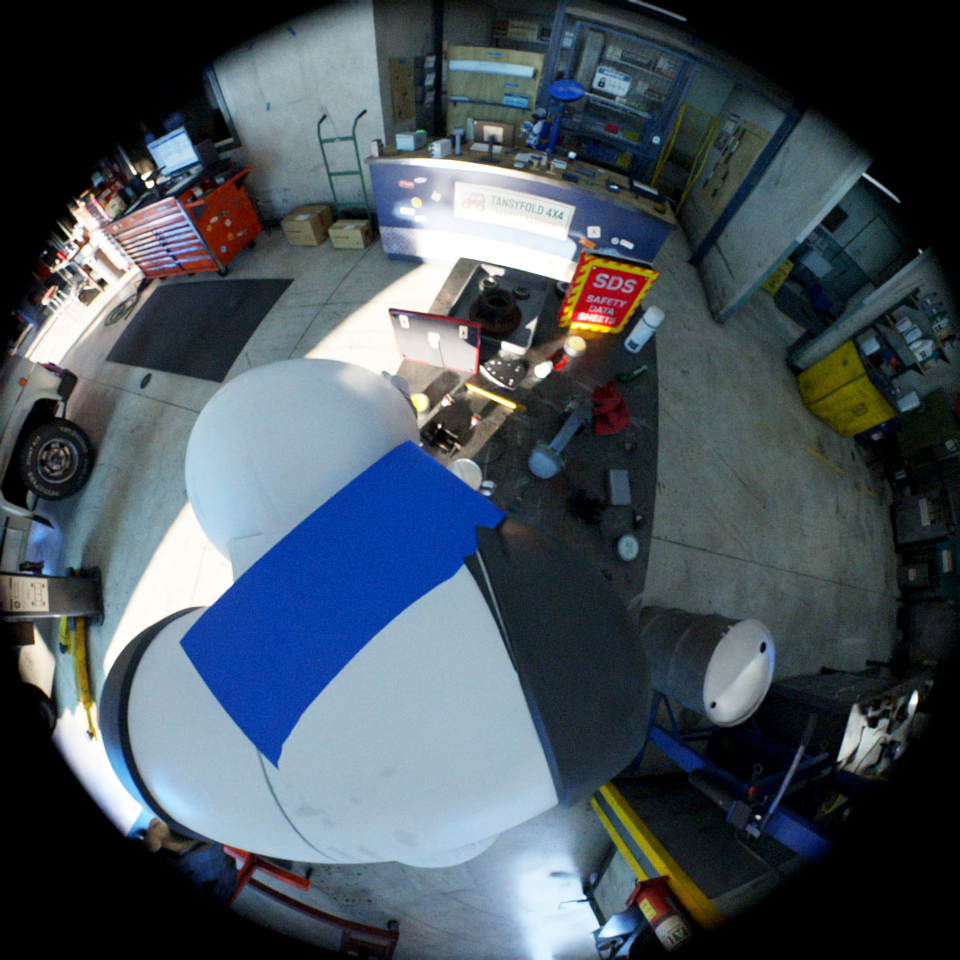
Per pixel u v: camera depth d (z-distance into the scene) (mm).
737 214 1869
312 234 2077
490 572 72
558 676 56
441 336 761
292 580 61
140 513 1378
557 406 895
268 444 74
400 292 2062
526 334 962
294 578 62
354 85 982
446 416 850
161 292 1963
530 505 802
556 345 965
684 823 771
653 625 1317
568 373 935
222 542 78
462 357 833
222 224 1616
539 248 1822
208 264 1830
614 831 890
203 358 1759
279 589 59
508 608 65
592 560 776
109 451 1444
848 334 1634
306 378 84
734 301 2116
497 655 60
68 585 868
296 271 2087
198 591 1325
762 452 2015
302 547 66
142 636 57
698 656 912
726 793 615
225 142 1191
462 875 964
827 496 2015
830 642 1588
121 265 1870
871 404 1678
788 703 1048
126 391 1608
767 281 2830
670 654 1068
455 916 804
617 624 68
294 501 78
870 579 1826
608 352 983
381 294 2043
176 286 1993
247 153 1378
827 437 2256
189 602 1294
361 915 715
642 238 1494
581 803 1196
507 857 1038
